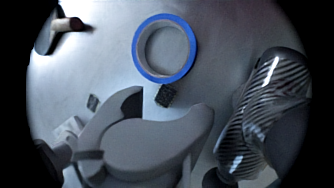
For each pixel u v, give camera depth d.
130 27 0.206
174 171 0.078
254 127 0.098
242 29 0.162
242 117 0.125
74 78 0.268
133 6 0.196
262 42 0.158
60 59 0.271
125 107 0.123
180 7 0.178
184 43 0.188
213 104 0.195
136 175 0.065
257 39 0.159
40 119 0.363
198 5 0.170
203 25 0.175
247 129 0.110
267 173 0.192
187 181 0.078
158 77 0.185
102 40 0.226
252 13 0.153
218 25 0.169
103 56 0.233
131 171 0.062
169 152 0.075
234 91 0.180
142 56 0.201
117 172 0.064
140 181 0.070
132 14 0.200
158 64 0.206
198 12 0.173
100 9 0.214
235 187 0.150
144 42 0.199
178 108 0.213
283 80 0.097
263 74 0.111
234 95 0.171
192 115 0.113
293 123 0.061
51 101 0.316
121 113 0.100
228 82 0.182
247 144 0.115
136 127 0.089
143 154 0.072
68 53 0.259
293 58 0.093
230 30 0.166
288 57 0.095
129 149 0.073
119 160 0.066
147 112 0.232
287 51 0.096
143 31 0.177
